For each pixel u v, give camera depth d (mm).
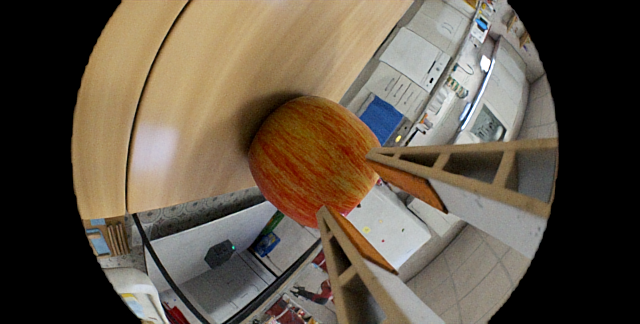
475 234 1802
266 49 77
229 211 1964
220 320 1450
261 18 63
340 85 162
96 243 380
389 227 2035
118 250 655
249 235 2294
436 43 1849
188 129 71
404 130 2036
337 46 117
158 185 71
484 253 1341
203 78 62
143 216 896
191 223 1469
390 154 54
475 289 1016
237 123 95
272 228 3291
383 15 130
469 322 618
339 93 172
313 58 108
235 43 63
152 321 116
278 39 78
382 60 2113
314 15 82
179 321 1157
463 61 2171
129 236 805
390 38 2134
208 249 1527
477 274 1188
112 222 610
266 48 76
